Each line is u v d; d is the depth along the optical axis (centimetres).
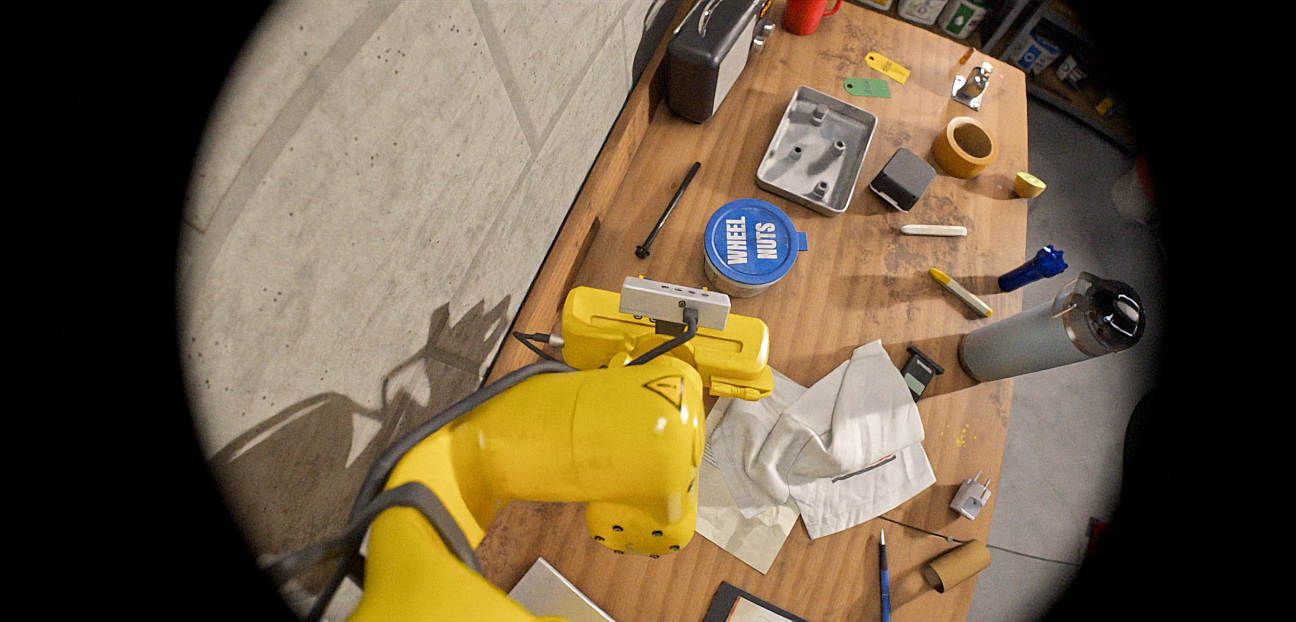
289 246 20.5
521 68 35.6
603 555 52.2
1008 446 143.6
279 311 21.0
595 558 52.1
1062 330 42.7
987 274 66.0
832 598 51.1
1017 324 50.1
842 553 52.9
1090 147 190.0
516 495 23.2
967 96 77.5
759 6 63.9
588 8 42.4
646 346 37.8
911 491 55.3
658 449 20.5
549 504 53.9
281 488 24.0
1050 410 147.9
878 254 66.4
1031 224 173.1
